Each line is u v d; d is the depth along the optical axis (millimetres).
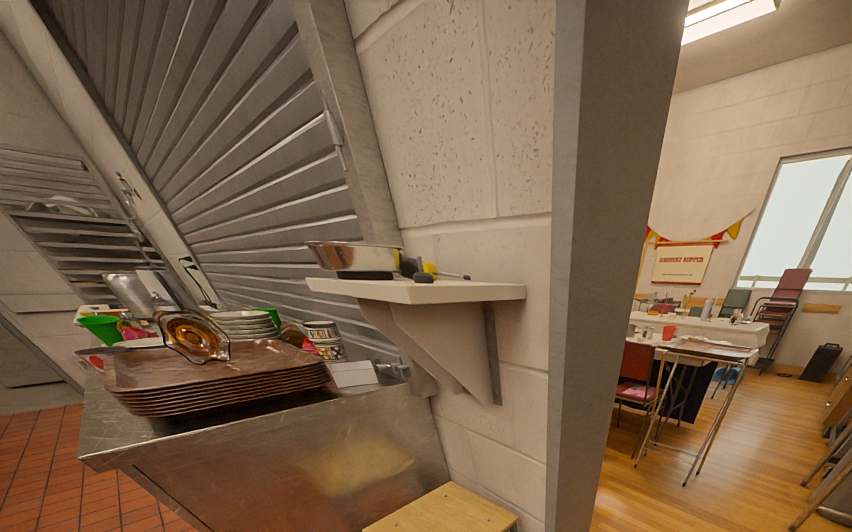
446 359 522
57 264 2473
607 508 1793
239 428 563
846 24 2674
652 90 355
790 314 3794
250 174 757
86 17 956
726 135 3662
